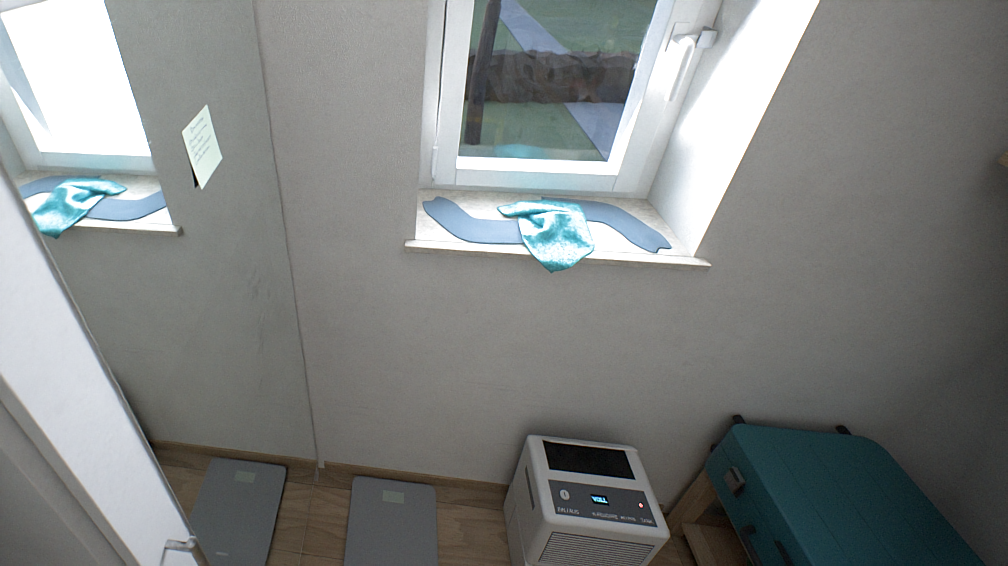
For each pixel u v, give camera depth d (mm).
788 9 720
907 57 690
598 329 1080
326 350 1261
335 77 830
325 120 879
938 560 892
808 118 757
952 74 694
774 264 918
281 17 784
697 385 1137
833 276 915
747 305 983
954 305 913
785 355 1045
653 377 1143
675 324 1039
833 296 940
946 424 1027
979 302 902
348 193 965
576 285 1016
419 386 1292
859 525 945
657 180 1076
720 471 1155
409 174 919
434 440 1431
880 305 937
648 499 1104
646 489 1123
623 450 1203
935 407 1049
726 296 977
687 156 965
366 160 915
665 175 1044
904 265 880
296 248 1070
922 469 1070
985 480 955
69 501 402
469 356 1194
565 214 994
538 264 999
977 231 823
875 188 806
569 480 1146
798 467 1044
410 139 877
